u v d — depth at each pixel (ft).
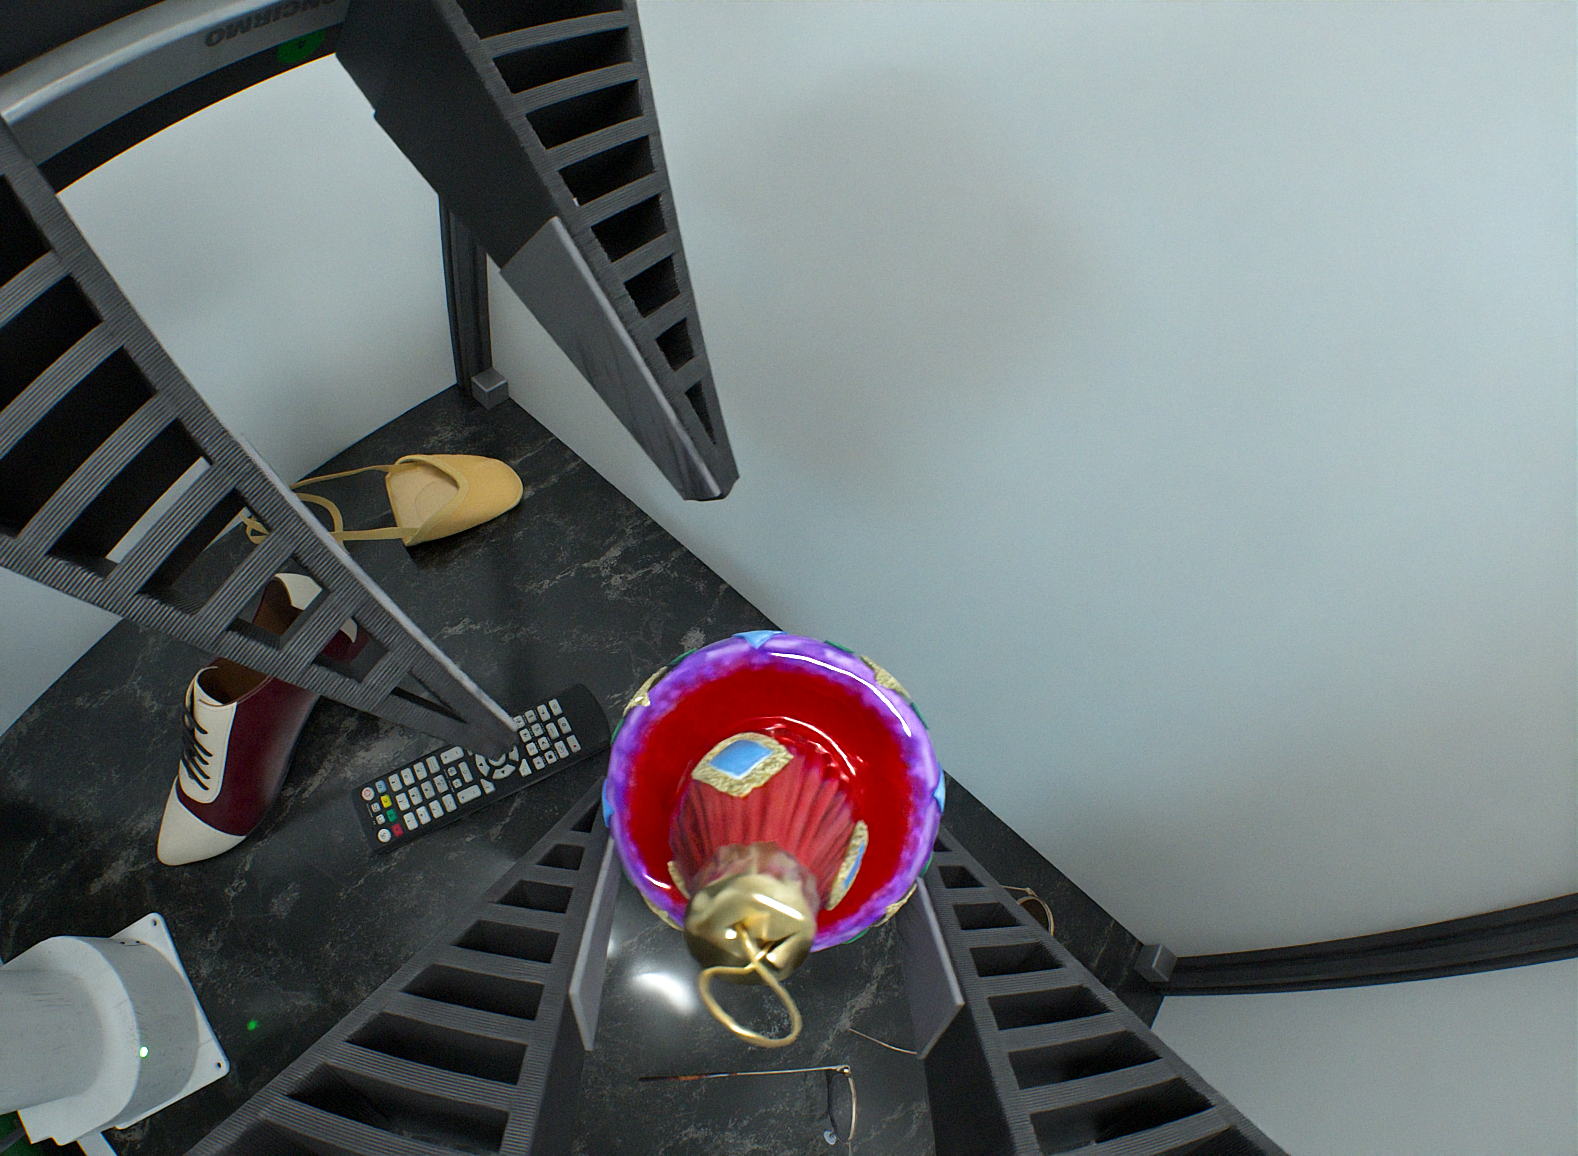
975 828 1.590
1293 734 0.836
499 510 1.591
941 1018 0.212
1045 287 0.705
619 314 0.216
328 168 0.900
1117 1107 0.165
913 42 0.550
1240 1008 1.176
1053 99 0.514
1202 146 0.447
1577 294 0.231
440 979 0.193
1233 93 0.381
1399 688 0.641
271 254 0.944
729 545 1.607
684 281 0.234
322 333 1.231
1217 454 0.687
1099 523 0.893
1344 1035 0.828
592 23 0.164
